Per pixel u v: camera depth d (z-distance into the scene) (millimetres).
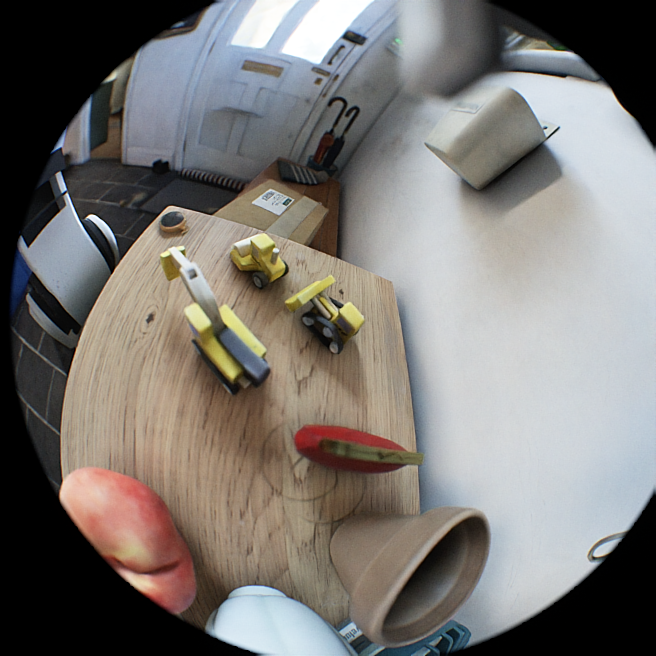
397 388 215
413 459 102
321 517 107
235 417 119
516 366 142
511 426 127
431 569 64
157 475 62
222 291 157
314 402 159
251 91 584
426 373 239
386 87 661
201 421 103
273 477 110
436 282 261
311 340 186
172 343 113
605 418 53
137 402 77
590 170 63
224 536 63
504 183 172
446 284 244
